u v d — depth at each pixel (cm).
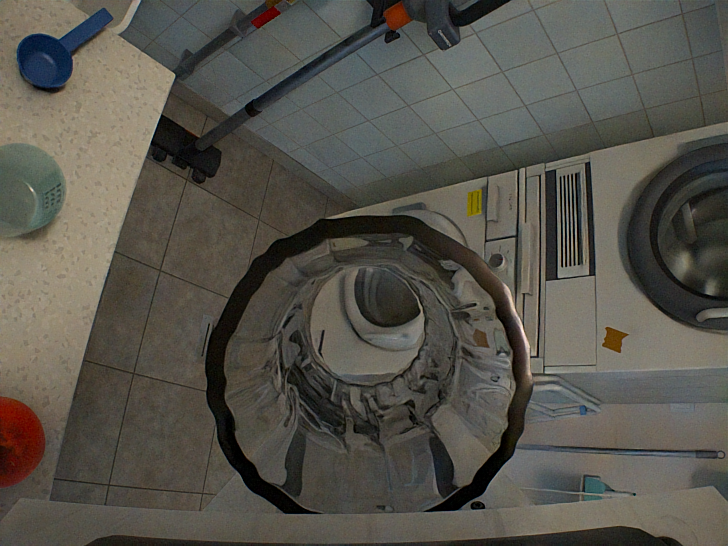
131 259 132.6
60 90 39.0
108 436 121.2
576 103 129.9
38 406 35.4
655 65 111.5
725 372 97.3
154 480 129.5
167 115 145.7
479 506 11.7
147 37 125.9
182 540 5.7
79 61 40.5
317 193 195.6
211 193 156.2
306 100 145.7
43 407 35.7
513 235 136.9
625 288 112.4
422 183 182.2
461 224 149.8
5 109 35.3
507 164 162.8
